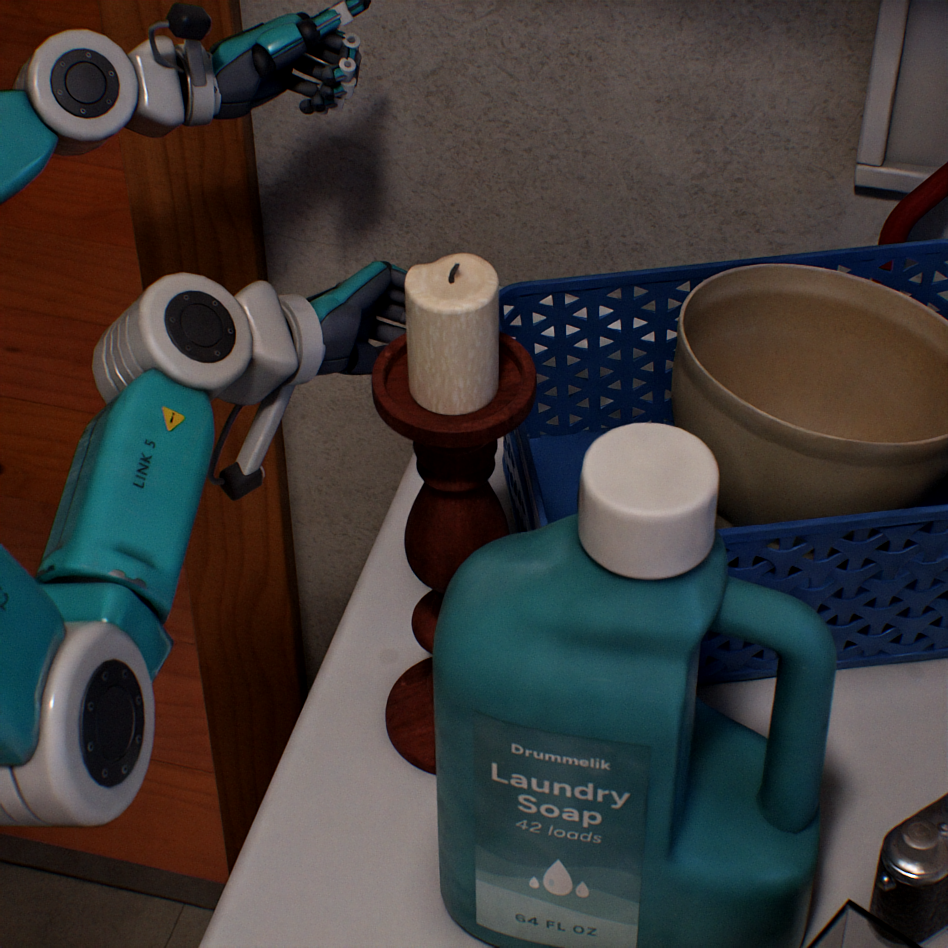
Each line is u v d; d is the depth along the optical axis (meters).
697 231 1.343
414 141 1.357
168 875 2.165
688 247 1.353
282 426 1.570
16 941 2.115
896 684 1.070
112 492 0.903
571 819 0.874
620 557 0.795
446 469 0.912
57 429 2.656
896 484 1.034
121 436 0.916
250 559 1.653
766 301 1.140
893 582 1.032
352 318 1.019
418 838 1.003
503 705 0.837
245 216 1.413
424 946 0.960
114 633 0.845
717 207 1.326
